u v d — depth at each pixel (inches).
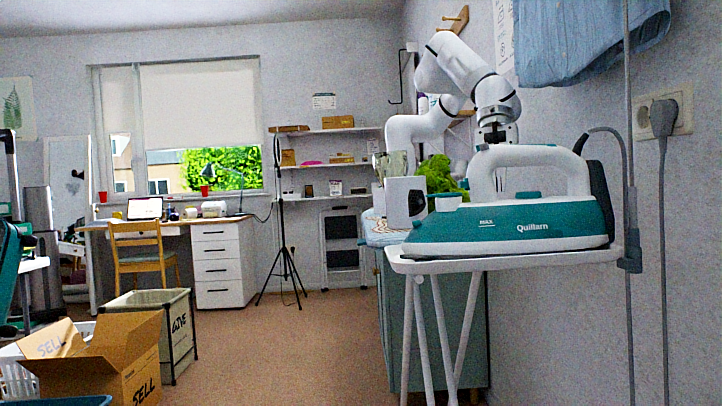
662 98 30.61
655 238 32.85
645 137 32.74
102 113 176.74
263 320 138.47
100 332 90.09
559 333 49.97
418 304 55.25
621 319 37.77
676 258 30.78
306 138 173.60
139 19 159.99
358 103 173.33
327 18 170.48
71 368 72.30
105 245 174.22
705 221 28.02
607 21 30.12
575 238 25.34
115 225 142.99
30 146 172.38
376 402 82.64
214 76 173.36
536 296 56.04
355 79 172.96
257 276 175.42
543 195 52.27
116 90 172.98
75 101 171.93
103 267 174.54
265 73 172.44
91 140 172.91
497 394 74.95
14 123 171.90
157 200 164.07
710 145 27.28
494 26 65.47
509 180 63.51
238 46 171.91
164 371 95.17
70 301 174.42
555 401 51.95
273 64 172.34
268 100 172.85
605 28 30.32
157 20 161.97
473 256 25.68
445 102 52.72
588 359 43.74
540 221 36.29
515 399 65.97
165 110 173.46
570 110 44.55
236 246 150.63
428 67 47.07
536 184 54.11
